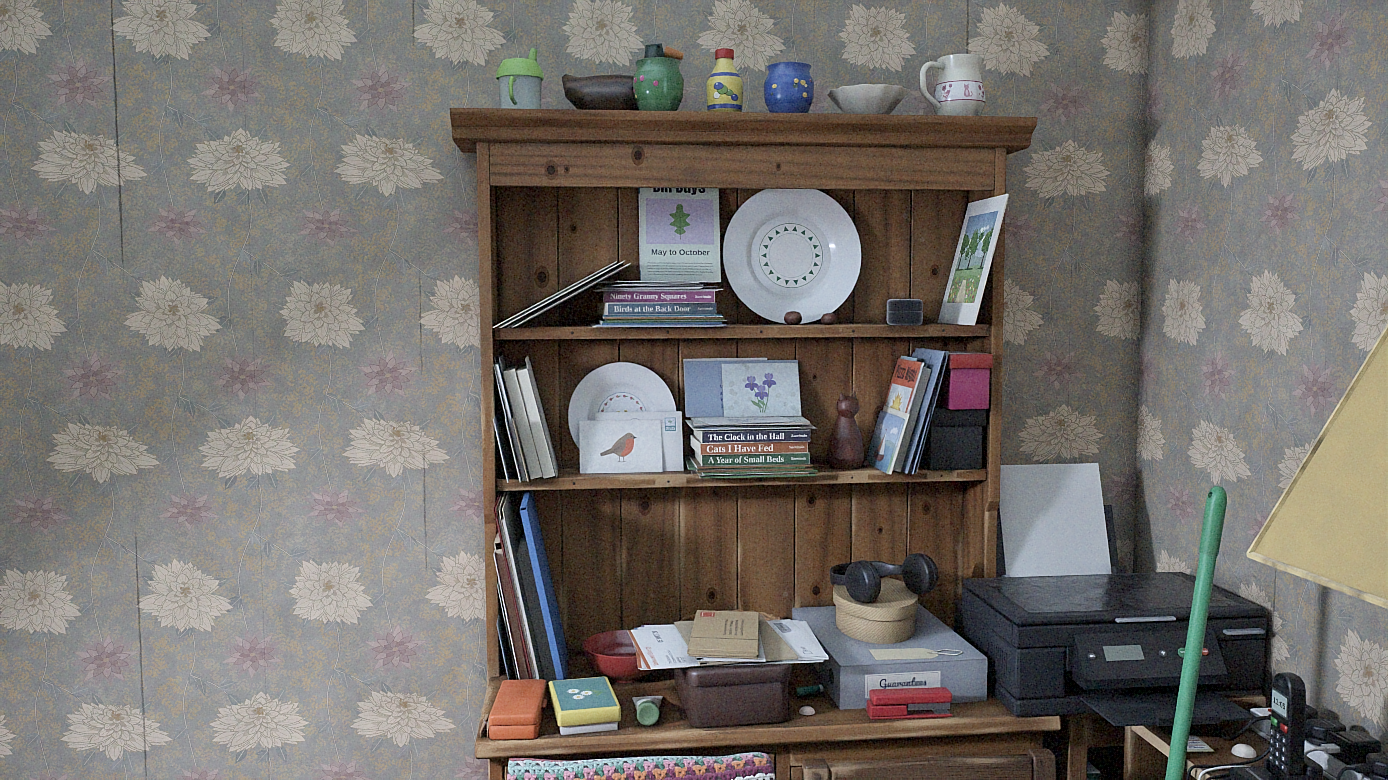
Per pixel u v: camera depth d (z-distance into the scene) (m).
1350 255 1.639
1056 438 2.251
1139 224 2.234
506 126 1.890
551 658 1.949
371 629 2.127
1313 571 0.821
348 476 2.099
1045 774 1.692
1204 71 2.011
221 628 2.095
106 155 2.005
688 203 2.071
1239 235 1.912
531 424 1.959
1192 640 1.615
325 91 2.038
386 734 2.146
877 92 1.949
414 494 2.115
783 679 1.759
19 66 1.976
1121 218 2.228
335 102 2.041
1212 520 1.600
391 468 2.106
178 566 2.077
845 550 2.179
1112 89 2.205
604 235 2.077
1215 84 1.977
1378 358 0.842
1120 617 1.797
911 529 2.190
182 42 2.004
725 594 2.159
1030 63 2.182
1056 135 2.199
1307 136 1.732
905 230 2.140
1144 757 1.797
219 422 2.064
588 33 2.082
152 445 2.054
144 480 2.058
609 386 2.091
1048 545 2.130
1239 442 1.919
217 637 2.096
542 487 1.978
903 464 2.031
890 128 1.957
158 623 2.081
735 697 1.753
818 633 1.998
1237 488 1.926
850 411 2.060
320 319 2.070
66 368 2.026
